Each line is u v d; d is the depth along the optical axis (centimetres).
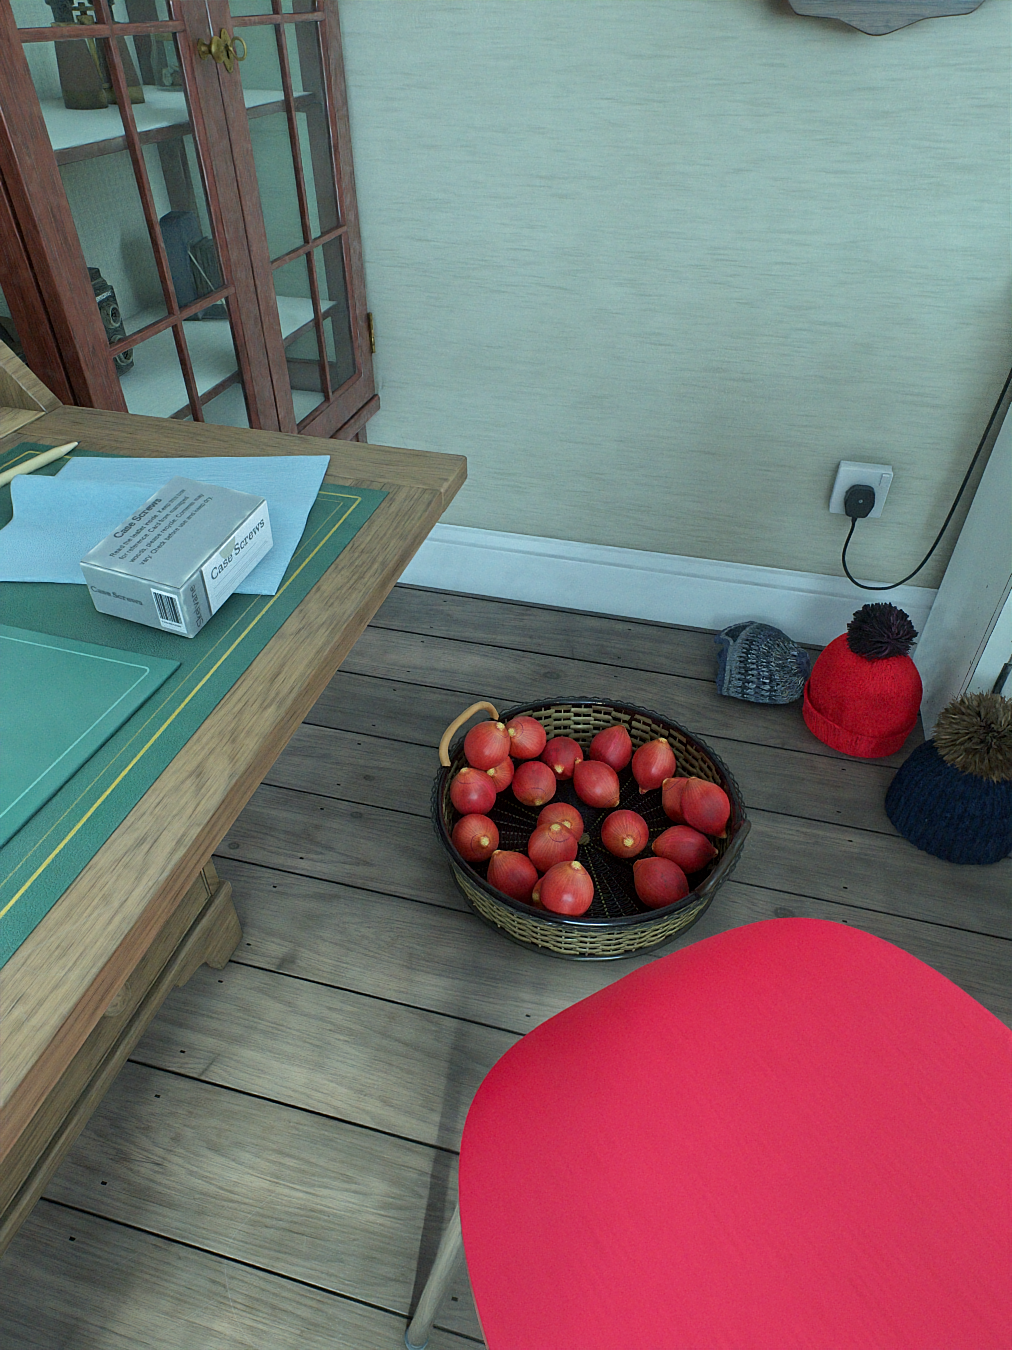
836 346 141.0
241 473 61.9
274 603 49.3
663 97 126.9
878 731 143.5
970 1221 52.5
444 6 127.3
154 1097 102.8
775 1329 48.3
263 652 45.8
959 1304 49.4
